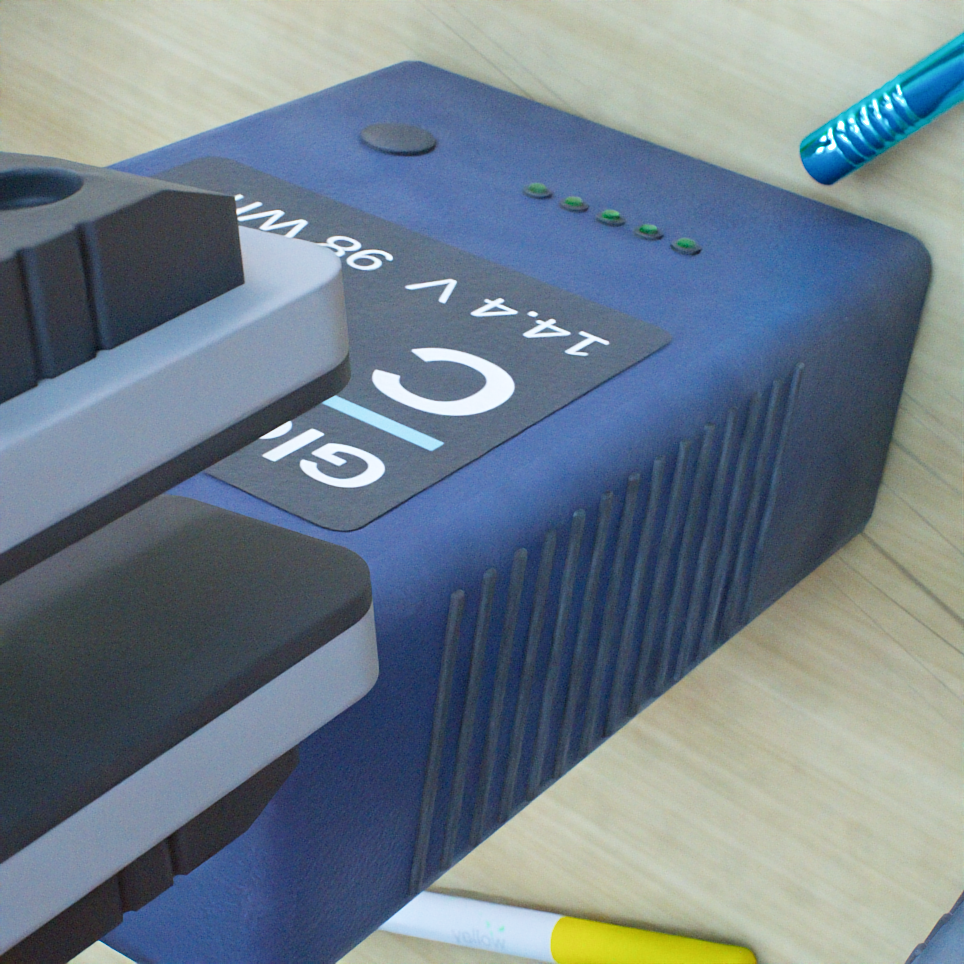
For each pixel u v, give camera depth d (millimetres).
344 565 140
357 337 282
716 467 293
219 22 396
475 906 429
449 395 272
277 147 332
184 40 402
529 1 360
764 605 329
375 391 270
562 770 286
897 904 382
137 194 121
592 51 357
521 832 423
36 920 121
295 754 142
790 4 336
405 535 243
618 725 299
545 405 273
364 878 252
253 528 145
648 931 410
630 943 408
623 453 270
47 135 428
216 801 137
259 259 132
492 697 262
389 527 244
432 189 325
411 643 240
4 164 127
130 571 141
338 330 130
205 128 406
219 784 131
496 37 366
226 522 146
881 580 362
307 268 130
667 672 306
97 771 122
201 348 121
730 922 403
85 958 508
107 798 123
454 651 248
